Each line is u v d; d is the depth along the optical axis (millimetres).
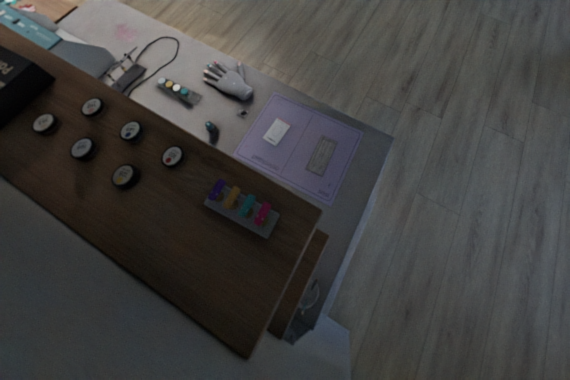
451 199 1975
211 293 443
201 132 1273
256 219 465
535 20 2806
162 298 442
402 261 1787
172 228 484
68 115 577
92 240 472
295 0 2842
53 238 407
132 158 539
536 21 2800
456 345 1599
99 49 1345
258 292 445
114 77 1394
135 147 549
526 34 2716
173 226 486
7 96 551
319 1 2845
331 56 2527
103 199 503
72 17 1568
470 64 2529
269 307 436
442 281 1743
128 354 265
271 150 1241
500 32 2718
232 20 2693
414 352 1579
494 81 2450
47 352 211
